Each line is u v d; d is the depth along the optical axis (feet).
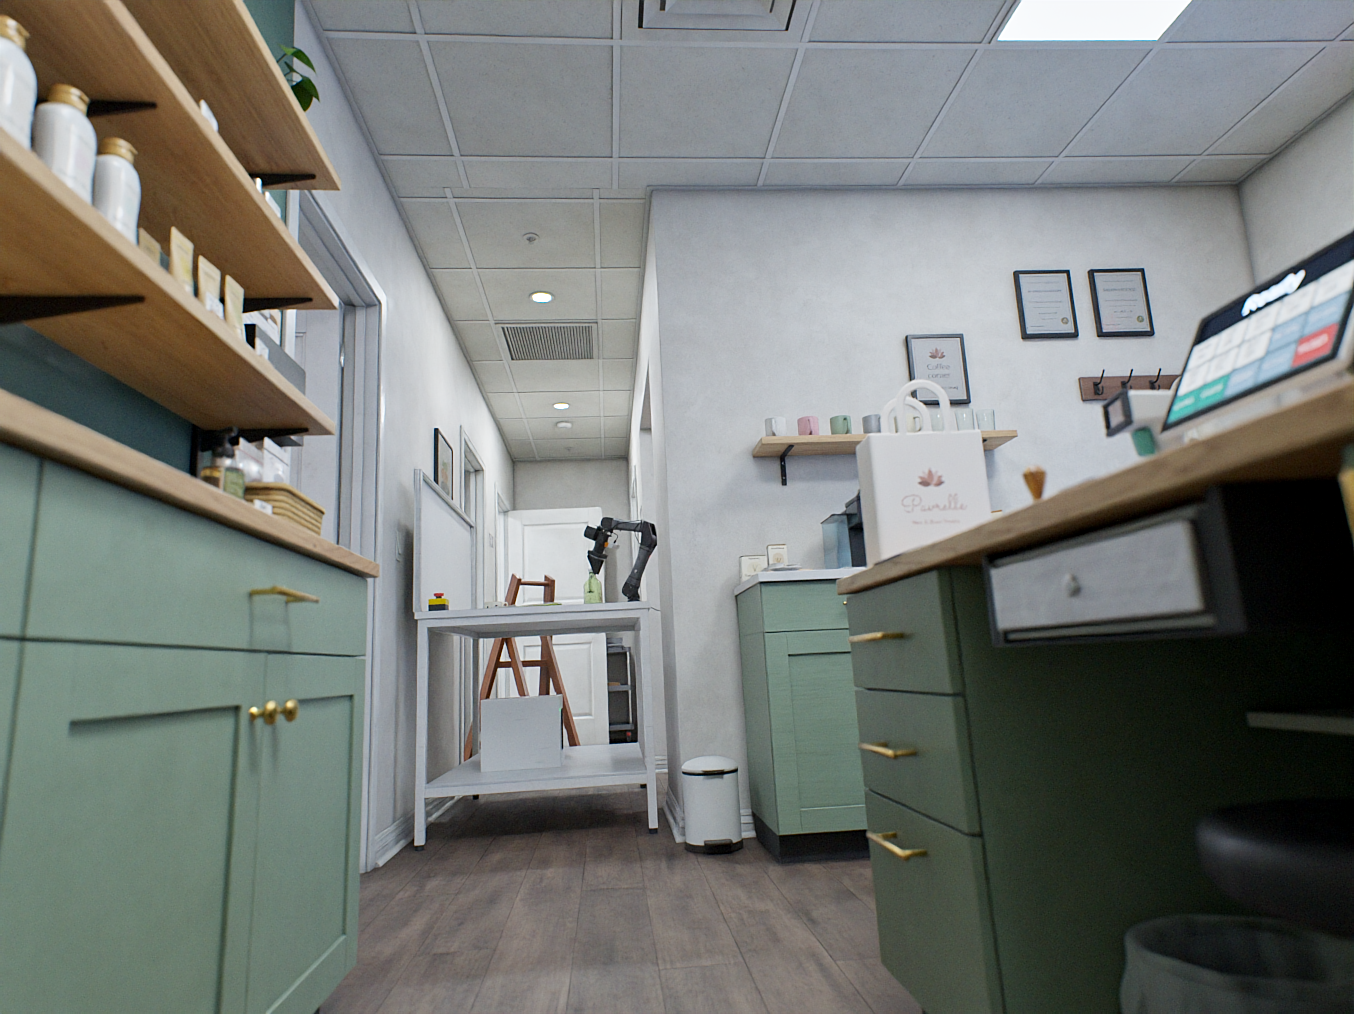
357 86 9.177
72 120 3.332
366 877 8.780
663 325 10.958
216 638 3.442
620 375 18.406
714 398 10.815
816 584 8.760
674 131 10.171
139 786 2.914
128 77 3.686
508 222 12.000
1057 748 3.565
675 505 10.488
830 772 8.415
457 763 14.515
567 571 23.097
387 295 10.754
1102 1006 3.376
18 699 2.309
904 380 11.088
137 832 2.898
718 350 10.953
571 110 9.706
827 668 8.620
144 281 3.535
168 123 3.982
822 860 8.405
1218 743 3.628
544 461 25.332
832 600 8.740
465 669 17.781
